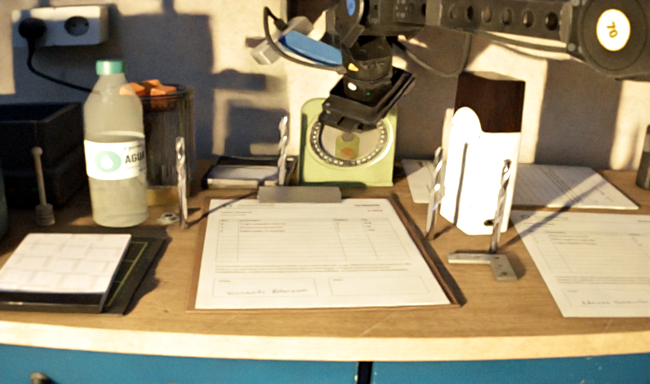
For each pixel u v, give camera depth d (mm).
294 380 589
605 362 593
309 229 757
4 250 670
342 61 777
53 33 924
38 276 591
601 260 698
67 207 807
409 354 545
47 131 770
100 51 987
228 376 586
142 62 998
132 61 996
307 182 913
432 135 1060
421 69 1014
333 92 832
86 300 549
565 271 670
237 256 678
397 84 830
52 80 933
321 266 662
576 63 1012
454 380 594
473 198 749
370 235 745
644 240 757
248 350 540
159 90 793
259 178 907
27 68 993
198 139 1054
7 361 579
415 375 590
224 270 644
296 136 1056
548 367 592
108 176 717
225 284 615
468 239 751
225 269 647
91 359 577
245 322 555
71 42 931
